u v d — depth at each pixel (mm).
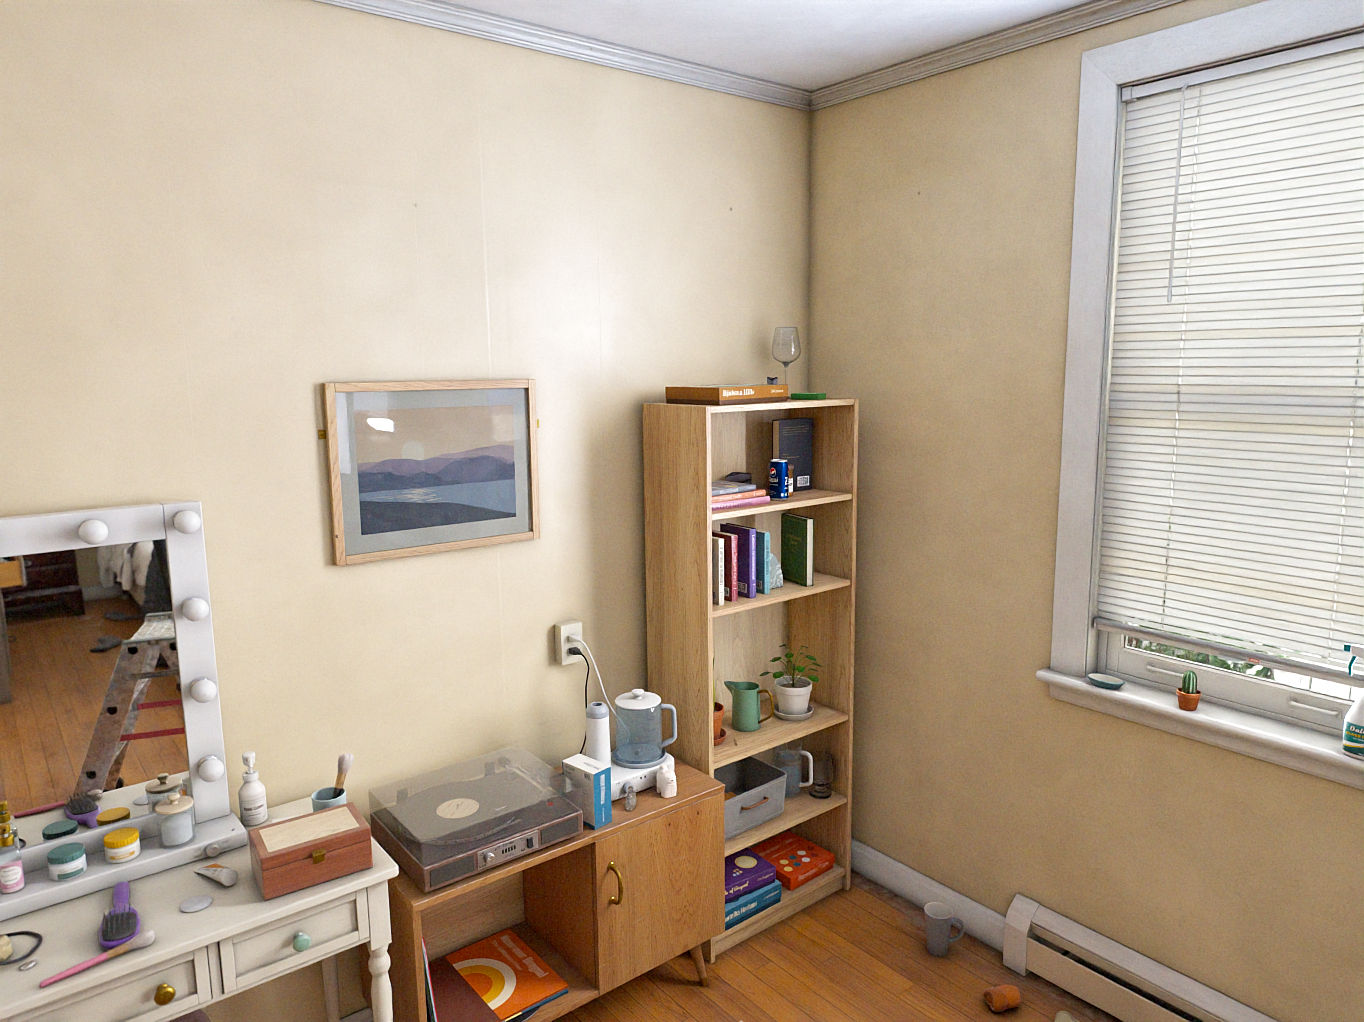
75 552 1837
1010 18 2356
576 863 2380
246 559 2114
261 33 2010
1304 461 2061
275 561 2154
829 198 3026
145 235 1918
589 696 2761
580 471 2651
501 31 2337
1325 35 1924
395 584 2343
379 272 2228
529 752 2652
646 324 2736
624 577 2792
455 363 2376
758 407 2617
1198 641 2270
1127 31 2236
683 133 2741
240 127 2005
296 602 2195
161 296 1949
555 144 2483
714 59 2651
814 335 3141
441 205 2305
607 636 2778
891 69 2732
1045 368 2495
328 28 2094
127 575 1898
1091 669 2510
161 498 1992
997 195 2553
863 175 2907
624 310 2682
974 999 2585
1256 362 2115
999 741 2735
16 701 1804
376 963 1940
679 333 2816
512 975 2404
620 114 2599
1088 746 2514
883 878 3135
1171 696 2349
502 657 2560
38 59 1776
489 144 2366
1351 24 1879
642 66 2612
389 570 2329
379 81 2177
